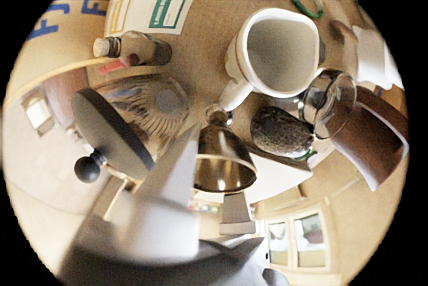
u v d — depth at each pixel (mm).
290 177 210
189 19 61
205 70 109
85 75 602
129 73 116
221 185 90
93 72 631
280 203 1290
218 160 111
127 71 113
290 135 67
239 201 70
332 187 491
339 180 413
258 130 106
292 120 70
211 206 2464
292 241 631
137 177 63
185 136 53
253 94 119
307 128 59
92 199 1268
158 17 54
